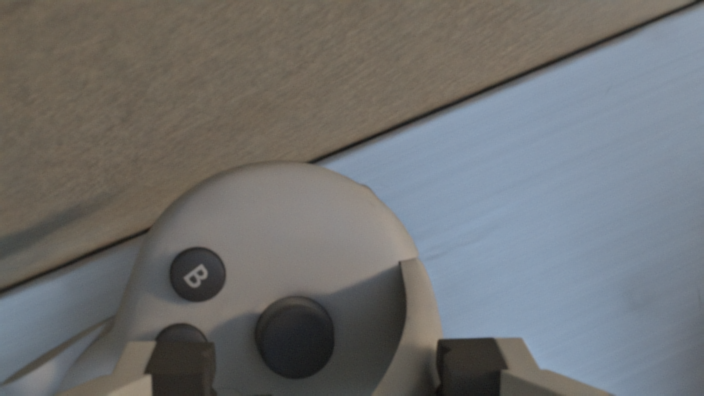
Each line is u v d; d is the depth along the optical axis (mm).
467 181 326
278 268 207
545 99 331
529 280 325
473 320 322
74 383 211
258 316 208
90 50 125
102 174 206
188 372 158
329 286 208
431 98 307
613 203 329
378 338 211
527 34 262
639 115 333
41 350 311
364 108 269
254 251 206
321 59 187
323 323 202
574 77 332
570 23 275
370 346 211
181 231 205
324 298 209
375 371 212
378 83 239
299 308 201
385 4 166
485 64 284
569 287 325
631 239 329
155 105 167
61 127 156
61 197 212
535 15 238
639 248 329
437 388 177
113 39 125
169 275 205
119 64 136
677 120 334
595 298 326
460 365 160
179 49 141
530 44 282
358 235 209
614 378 324
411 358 173
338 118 267
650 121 333
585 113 331
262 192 206
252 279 206
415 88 272
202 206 205
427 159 326
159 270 205
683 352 326
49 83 131
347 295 209
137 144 192
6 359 310
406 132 326
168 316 206
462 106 329
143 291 206
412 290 196
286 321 202
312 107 233
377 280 210
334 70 202
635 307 327
